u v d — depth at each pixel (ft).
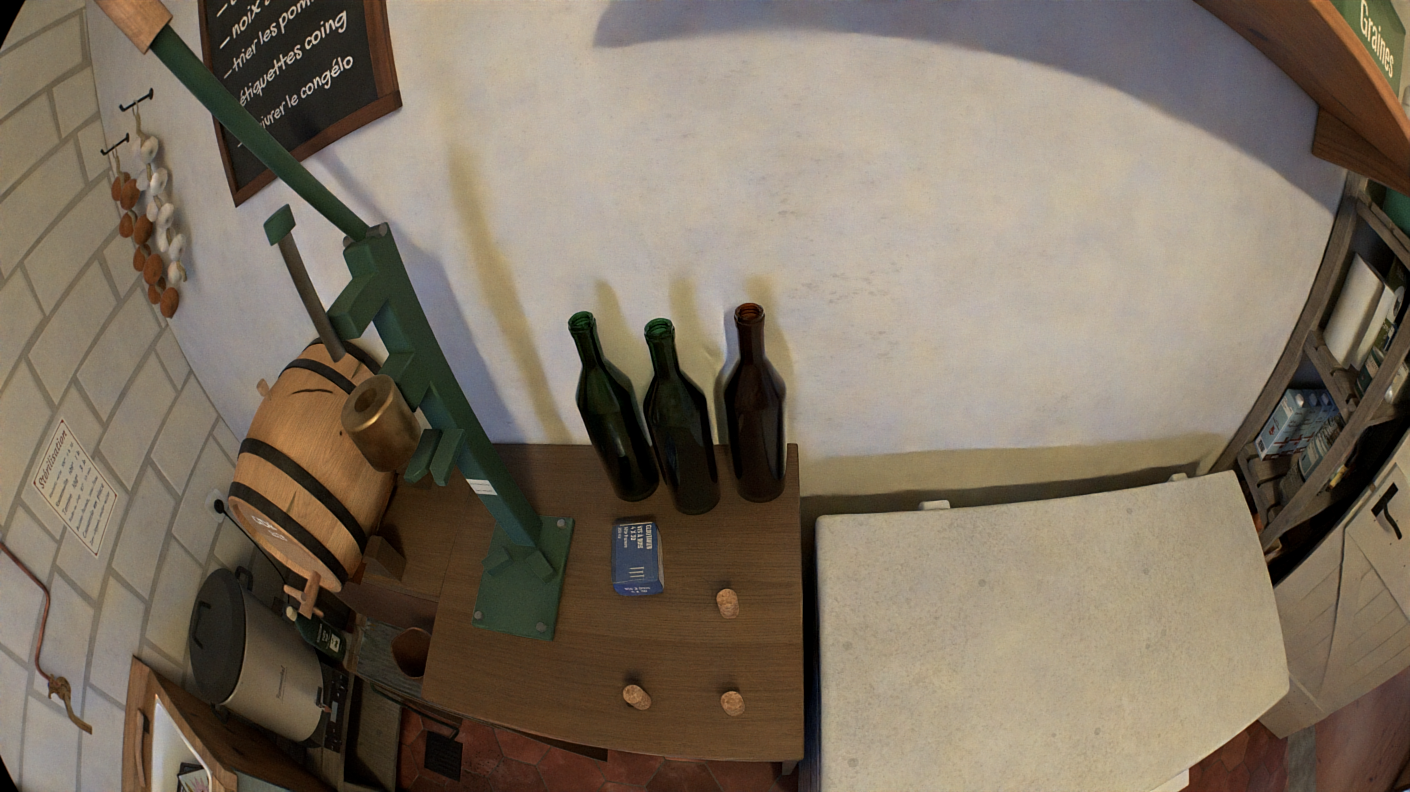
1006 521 2.286
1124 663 1.662
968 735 1.613
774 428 2.601
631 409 2.524
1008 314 2.045
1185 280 1.778
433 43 1.170
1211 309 1.868
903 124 1.497
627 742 1.662
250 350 2.184
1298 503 1.727
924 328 2.127
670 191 1.714
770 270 1.953
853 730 1.701
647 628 2.016
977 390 2.381
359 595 2.425
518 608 2.022
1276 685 1.152
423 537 2.297
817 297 2.037
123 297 1.128
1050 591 2.003
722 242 1.867
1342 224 1.043
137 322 1.382
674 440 2.685
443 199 1.665
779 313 2.099
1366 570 1.194
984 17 1.154
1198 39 0.891
